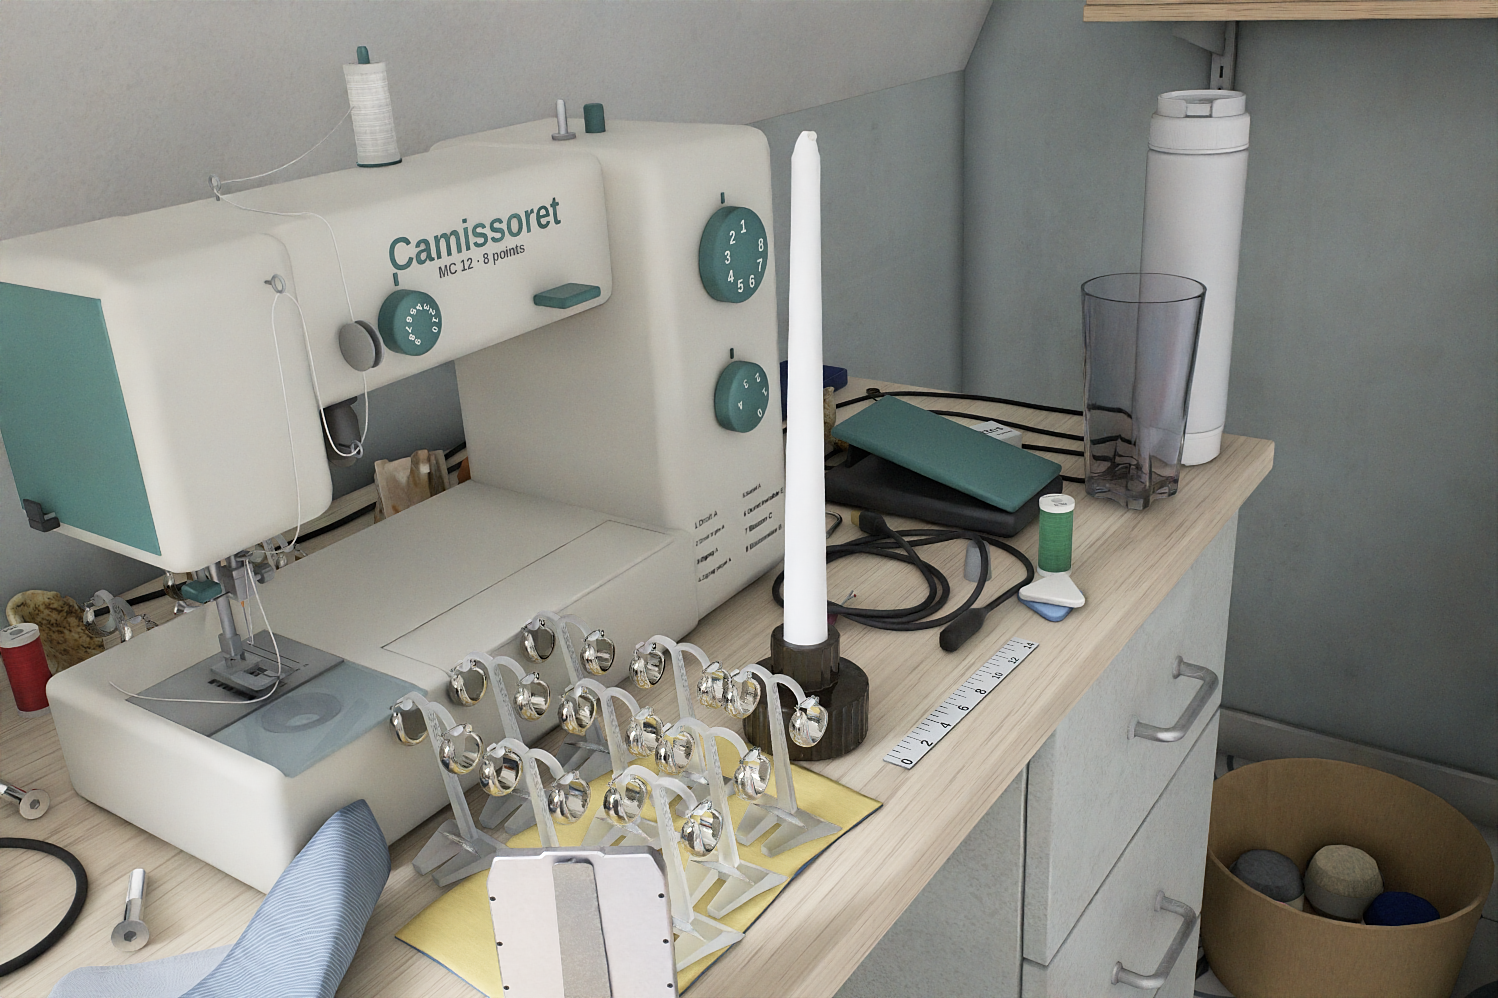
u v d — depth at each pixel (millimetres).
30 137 796
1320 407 1745
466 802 684
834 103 1600
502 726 692
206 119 890
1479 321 1606
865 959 984
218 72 876
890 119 1715
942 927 929
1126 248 1817
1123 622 829
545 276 710
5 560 877
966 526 944
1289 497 1809
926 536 947
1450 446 1672
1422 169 1584
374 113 714
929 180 1830
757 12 1353
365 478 1113
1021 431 1127
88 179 844
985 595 861
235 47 875
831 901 600
